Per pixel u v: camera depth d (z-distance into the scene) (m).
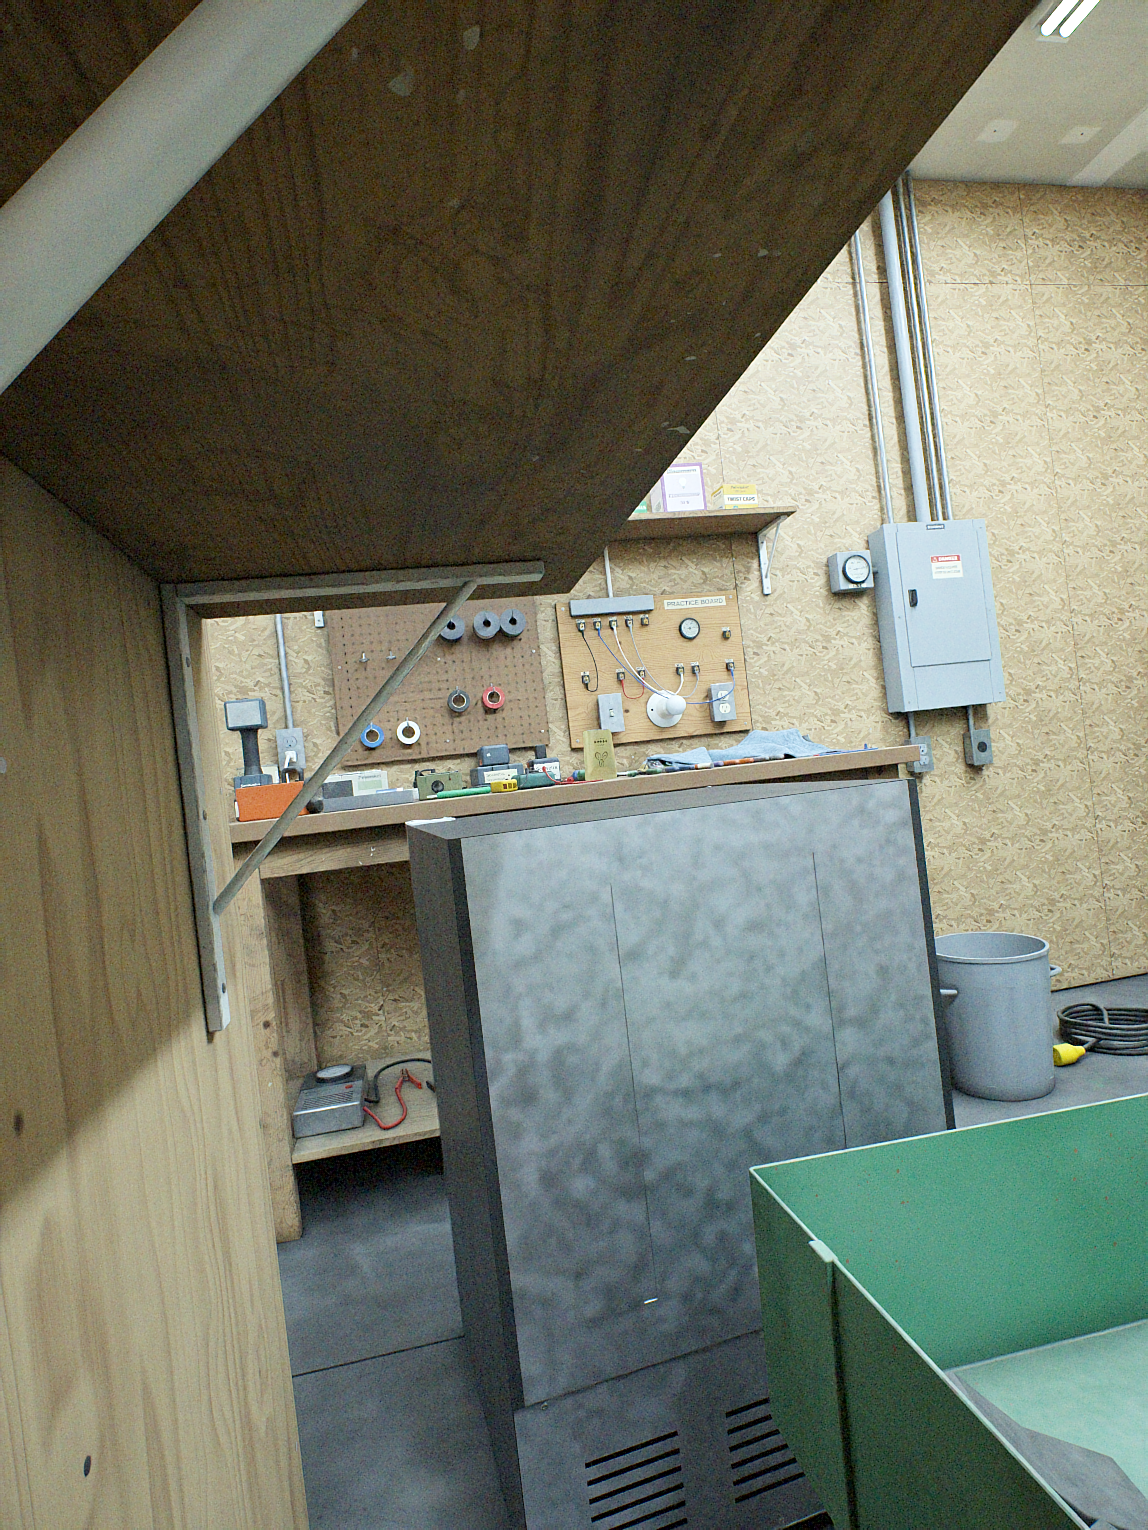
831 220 0.269
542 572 0.651
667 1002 0.913
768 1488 0.988
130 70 0.186
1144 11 2.148
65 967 0.377
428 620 2.346
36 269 0.079
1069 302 2.816
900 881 1.004
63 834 0.391
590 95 0.208
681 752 2.503
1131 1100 0.861
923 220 2.717
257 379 0.329
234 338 0.298
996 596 2.727
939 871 2.657
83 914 0.403
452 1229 1.340
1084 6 2.041
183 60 0.082
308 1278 1.570
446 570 0.637
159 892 0.524
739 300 0.311
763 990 0.947
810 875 0.971
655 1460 0.944
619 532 2.393
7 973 0.324
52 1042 0.355
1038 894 2.724
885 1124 0.985
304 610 0.734
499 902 0.865
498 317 0.305
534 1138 0.866
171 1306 0.461
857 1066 0.977
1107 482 2.823
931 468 2.659
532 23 0.186
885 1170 0.805
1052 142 2.609
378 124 0.210
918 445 2.614
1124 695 2.811
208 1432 0.497
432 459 0.430
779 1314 0.731
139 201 0.083
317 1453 1.142
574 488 0.498
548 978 0.877
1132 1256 0.852
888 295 2.683
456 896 0.853
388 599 0.729
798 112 0.221
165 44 0.082
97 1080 0.397
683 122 0.221
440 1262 1.576
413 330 0.307
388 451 0.413
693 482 2.354
